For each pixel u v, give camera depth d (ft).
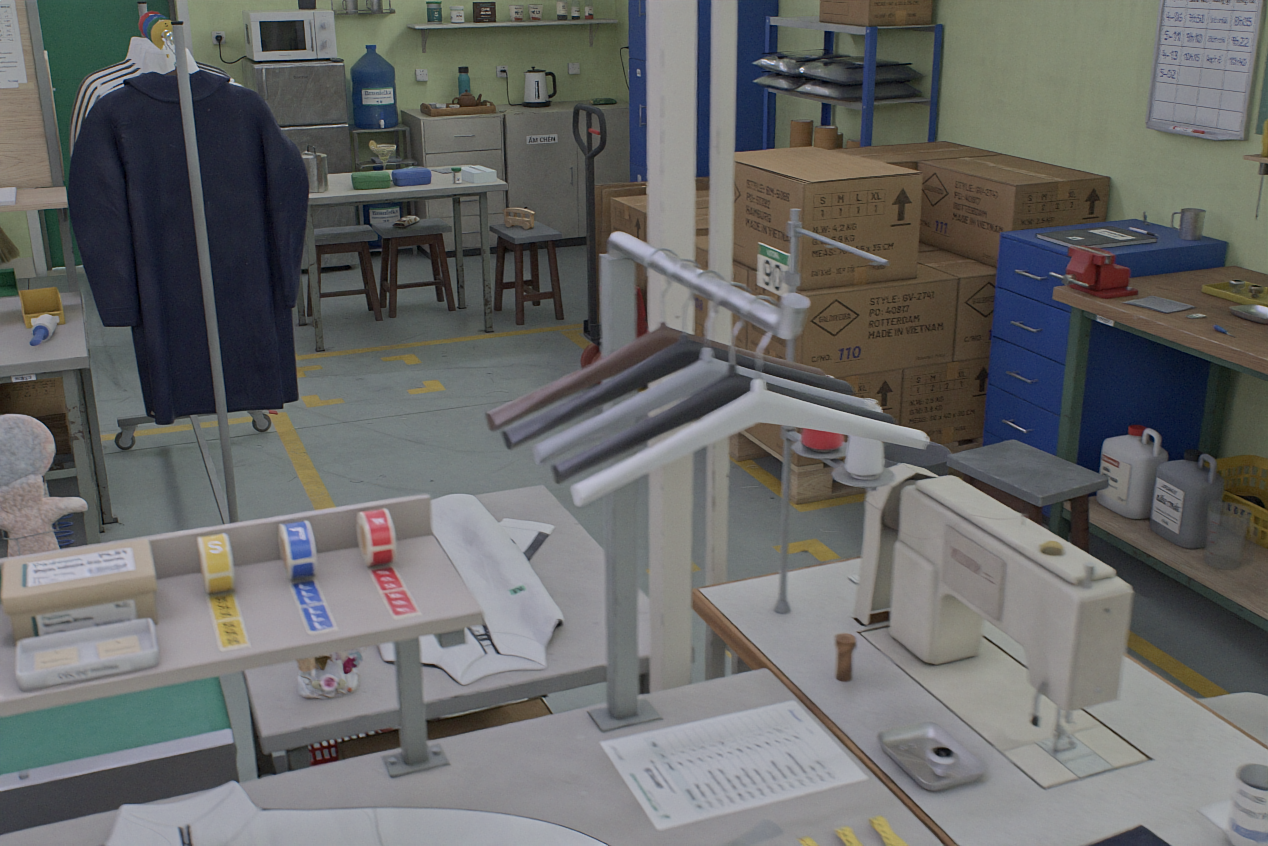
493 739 6.176
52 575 4.708
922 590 7.000
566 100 29.200
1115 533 13.277
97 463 14.844
